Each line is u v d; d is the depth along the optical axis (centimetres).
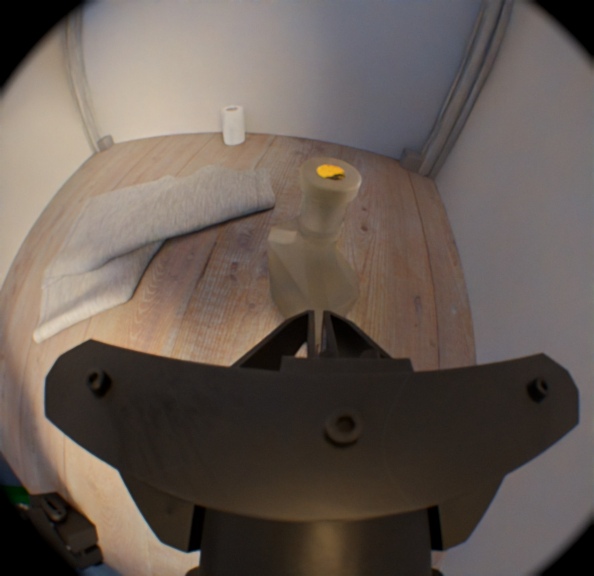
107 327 19.8
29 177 18.5
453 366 22.6
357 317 24.3
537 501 5.5
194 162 34.8
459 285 28.2
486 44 11.9
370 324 24.0
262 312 23.3
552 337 12.4
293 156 37.6
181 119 37.4
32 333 16.1
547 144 11.4
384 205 33.7
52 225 25.3
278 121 38.7
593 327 7.6
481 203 25.6
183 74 27.2
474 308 25.7
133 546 7.3
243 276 25.0
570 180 9.6
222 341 21.4
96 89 22.7
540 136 12.0
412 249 30.0
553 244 13.2
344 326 8.9
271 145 39.1
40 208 25.9
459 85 21.6
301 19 18.4
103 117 31.4
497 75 14.9
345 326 8.9
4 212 13.5
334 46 23.1
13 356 12.9
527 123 13.4
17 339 14.4
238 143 38.5
